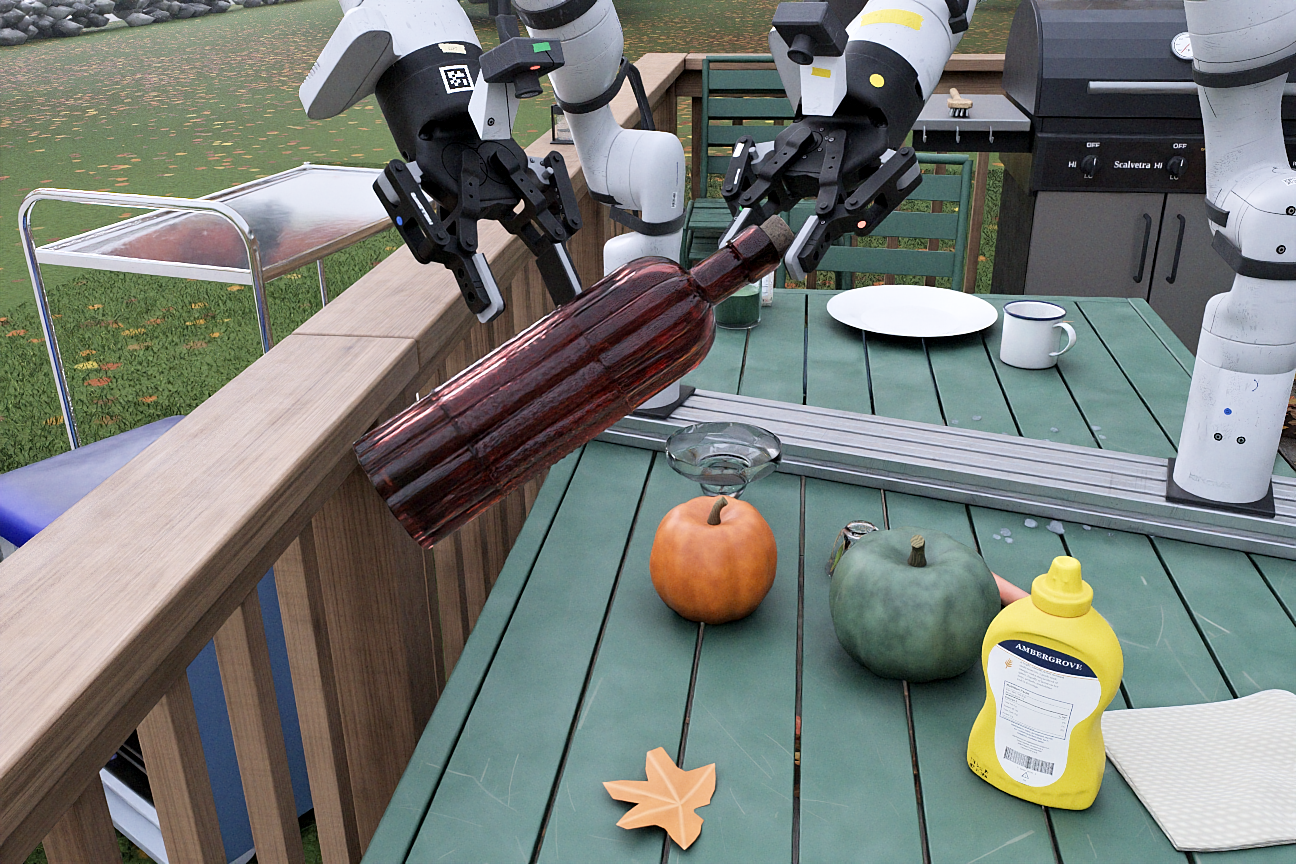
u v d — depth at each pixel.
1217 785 0.861
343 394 1.048
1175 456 1.400
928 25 0.773
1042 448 1.337
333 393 1.050
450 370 1.736
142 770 1.792
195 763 0.973
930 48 0.771
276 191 2.826
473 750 0.915
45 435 3.349
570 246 2.468
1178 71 2.737
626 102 2.739
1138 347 1.756
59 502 1.621
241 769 1.125
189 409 3.496
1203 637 1.054
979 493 1.279
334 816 1.311
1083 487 1.236
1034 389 1.604
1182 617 1.077
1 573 0.762
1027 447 1.331
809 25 0.698
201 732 1.645
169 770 0.955
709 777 0.877
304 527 1.081
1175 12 2.799
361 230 2.405
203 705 1.636
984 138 2.903
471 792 0.871
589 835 0.828
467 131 0.725
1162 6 2.827
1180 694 0.971
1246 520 1.172
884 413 1.532
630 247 1.352
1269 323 1.107
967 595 0.942
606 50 1.183
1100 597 1.111
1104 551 1.191
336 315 1.261
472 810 0.853
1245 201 1.090
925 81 0.770
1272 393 1.137
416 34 0.706
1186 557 1.178
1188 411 1.200
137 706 0.811
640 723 0.944
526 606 1.108
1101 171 2.803
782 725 0.939
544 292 2.234
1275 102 1.079
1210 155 1.117
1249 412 1.146
